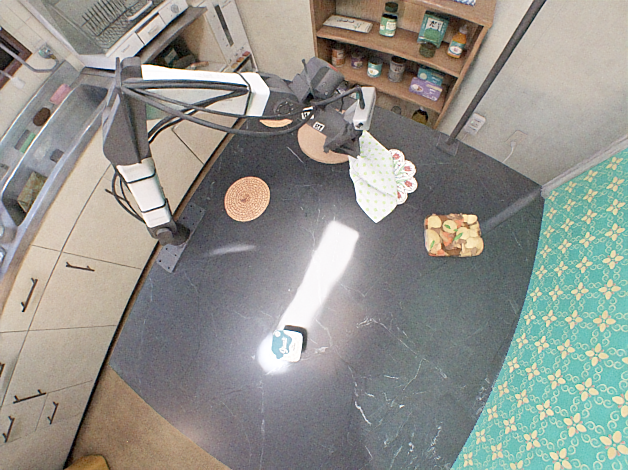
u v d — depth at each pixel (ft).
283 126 2.152
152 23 2.324
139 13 2.050
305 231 1.870
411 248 1.760
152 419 3.624
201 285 1.840
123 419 3.646
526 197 1.761
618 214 0.941
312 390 1.569
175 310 1.807
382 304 1.680
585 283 1.042
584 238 1.161
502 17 1.927
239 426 1.532
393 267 1.739
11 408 2.076
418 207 1.834
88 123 2.174
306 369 1.613
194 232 1.944
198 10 2.594
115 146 0.790
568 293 1.148
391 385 1.525
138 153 0.886
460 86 3.138
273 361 1.647
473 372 1.474
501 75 2.578
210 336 1.730
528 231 1.686
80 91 2.605
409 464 1.345
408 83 3.285
